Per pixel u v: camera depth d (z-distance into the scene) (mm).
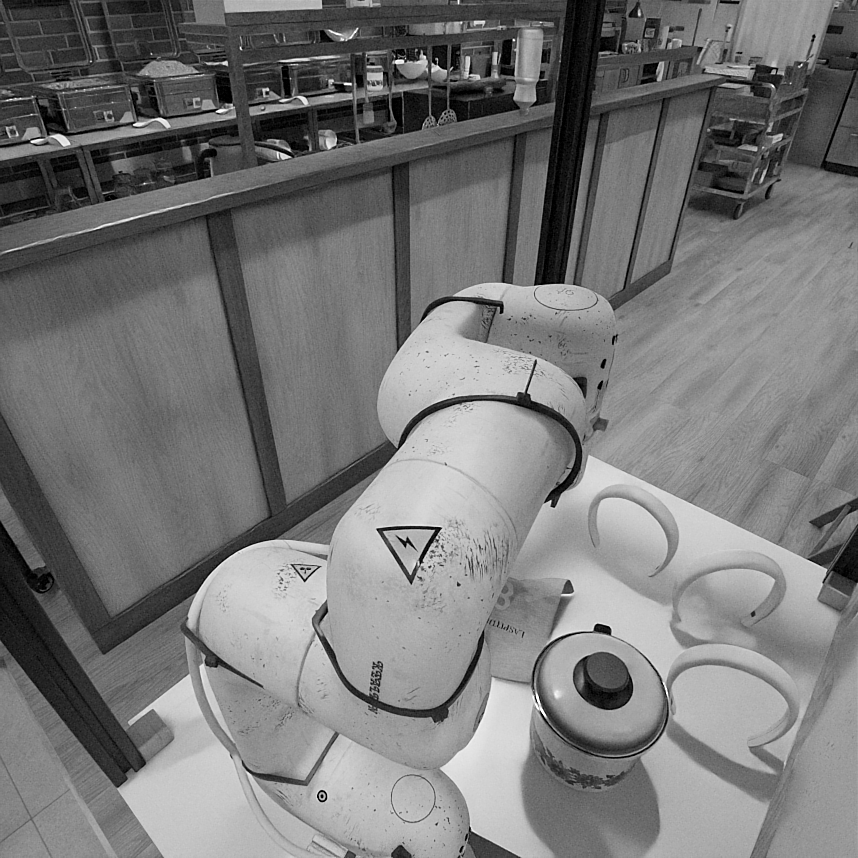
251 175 1406
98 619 1546
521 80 1965
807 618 894
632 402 2587
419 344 355
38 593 1767
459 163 1866
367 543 237
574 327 381
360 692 263
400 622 232
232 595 321
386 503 249
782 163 4836
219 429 1602
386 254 1797
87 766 1377
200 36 1372
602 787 672
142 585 1626
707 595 929
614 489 912
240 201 1321
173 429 1492
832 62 5528
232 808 684
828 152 5722
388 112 4873
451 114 1966
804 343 3023
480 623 248
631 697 639
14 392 1171
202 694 371
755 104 4159
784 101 4447
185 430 1521
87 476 1368
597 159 2467
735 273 3732
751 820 675
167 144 3737
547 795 699
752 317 3248
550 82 2248
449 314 385
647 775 716
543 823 675
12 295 1097
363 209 1654
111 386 1321
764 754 735
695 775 716
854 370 2818
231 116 3298
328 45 1501
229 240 1375
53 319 1170
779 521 2026
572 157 899
